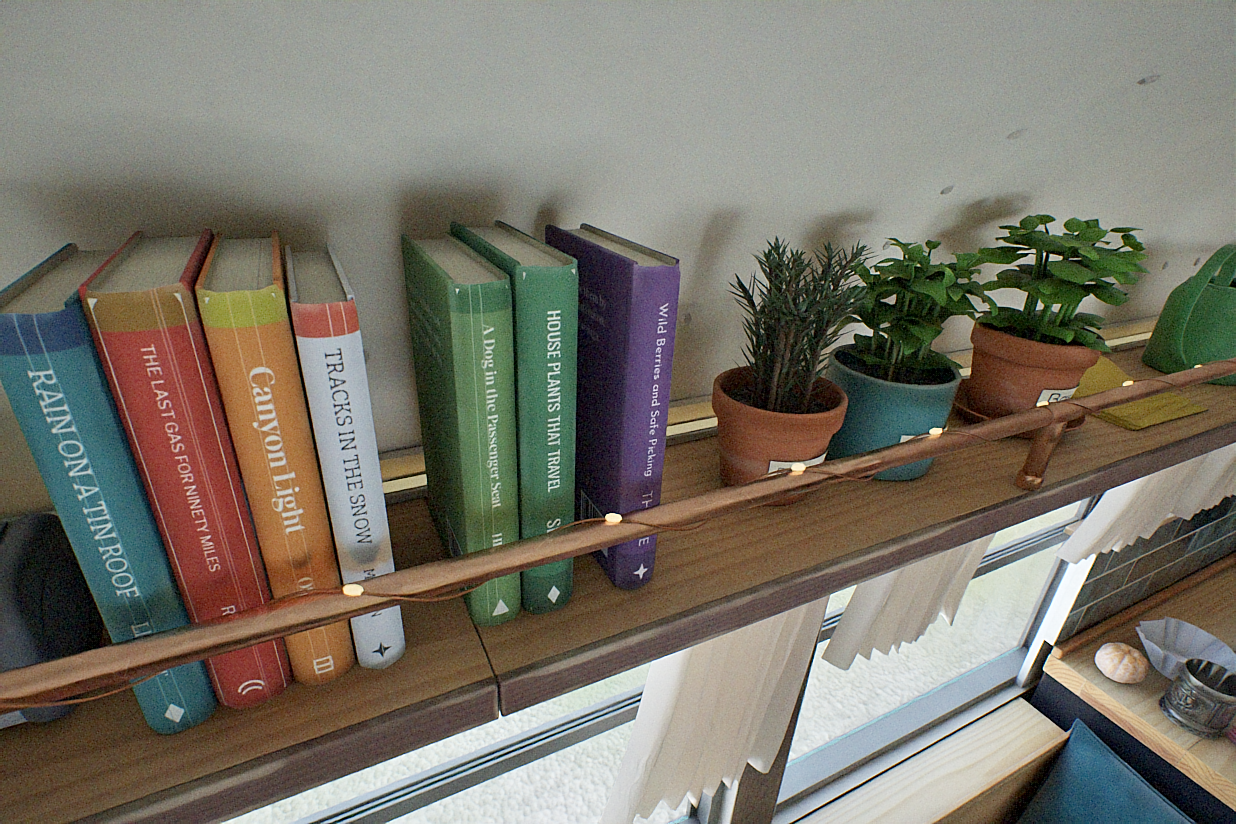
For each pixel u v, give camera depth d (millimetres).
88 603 269
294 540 231
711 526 380
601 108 272
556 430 264
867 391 415
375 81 224
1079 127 412
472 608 296
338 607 223
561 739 670
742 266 449
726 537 370
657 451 292
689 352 469
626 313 264
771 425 364
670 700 560
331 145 255
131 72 196
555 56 229
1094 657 1095
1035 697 1150
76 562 264
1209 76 363
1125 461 478
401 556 342
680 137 312
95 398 186
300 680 263
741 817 838
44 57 184
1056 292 447
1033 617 1190
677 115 291
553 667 279
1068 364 471
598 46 228
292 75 212
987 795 983
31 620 223
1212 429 538
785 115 312
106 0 167
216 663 240
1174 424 545
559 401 259
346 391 216
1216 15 281
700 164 343
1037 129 398
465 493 265
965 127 373
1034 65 308
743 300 472
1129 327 749
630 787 626
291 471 220
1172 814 926
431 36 206
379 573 252
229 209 275
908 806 954
